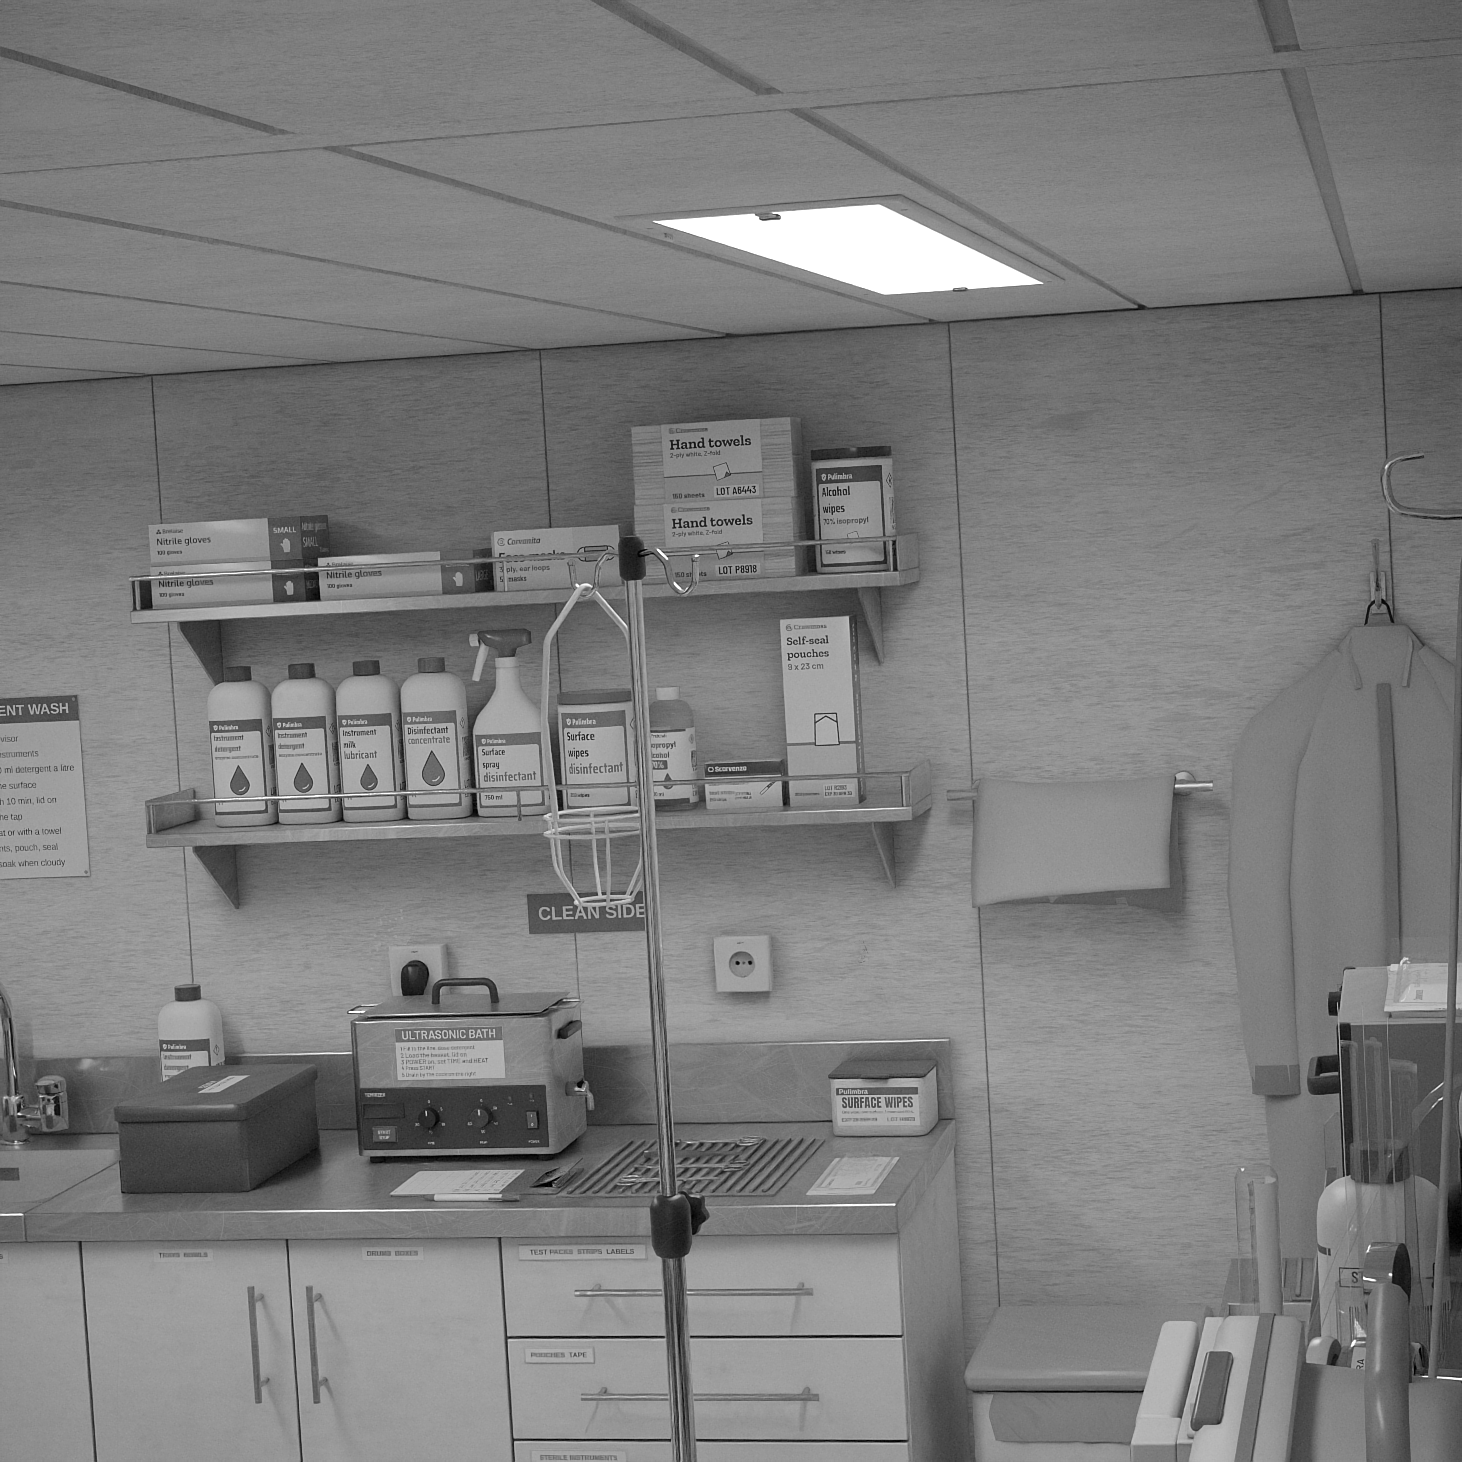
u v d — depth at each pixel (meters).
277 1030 5.016
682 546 4.673
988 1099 4.805
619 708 4.718
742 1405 4.343
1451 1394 1.366
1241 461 4.655
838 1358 4.311
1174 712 4.702
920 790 4.673
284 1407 4.474
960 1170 4.819
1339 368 4.617
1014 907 4.771
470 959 4.945
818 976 4.838
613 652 4.862
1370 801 4.571
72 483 5.013
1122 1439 4.375
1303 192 2.837
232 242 2.773
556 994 4.786
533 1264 4.386
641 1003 4.896
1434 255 3.827
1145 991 4.742
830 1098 4.831
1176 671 4.697
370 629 4.935
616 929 4.892
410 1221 4.394
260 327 3.925
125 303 3.381
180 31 1.549
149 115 1.856
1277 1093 4.624
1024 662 4.740
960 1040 4.803
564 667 4.879
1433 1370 1.811
